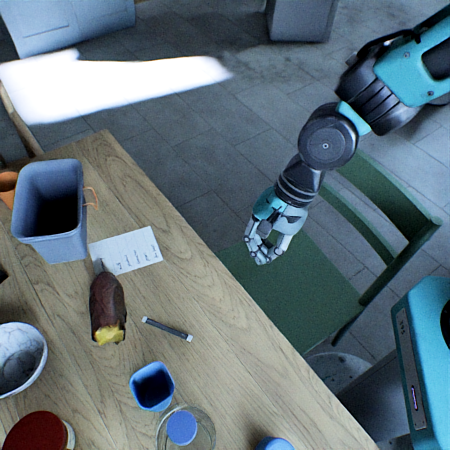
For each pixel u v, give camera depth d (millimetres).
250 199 1940
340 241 1804
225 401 685
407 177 2077
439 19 377
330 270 1189
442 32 333
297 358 736
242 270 1176
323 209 1919
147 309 783
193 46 2794
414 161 2155
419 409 564
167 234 897
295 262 1201
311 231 1833
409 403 598
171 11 3102
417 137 2282
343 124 430
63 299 789
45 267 832
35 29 2506
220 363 724
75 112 2292
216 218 1857
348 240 1810
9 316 763
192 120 2295
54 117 2257
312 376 717
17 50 2551
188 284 820
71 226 895
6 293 792
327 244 1791
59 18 2548
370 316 1584
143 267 841
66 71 2541
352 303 1125
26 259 842
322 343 1507
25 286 803
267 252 602
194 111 2346
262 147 2177
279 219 529
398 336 662
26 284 806
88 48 2721
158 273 833
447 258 1772
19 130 1215
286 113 2371
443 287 655
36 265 834
